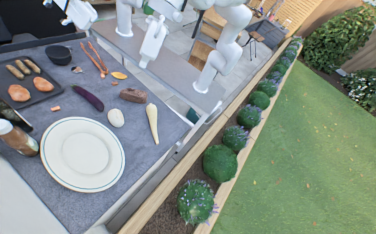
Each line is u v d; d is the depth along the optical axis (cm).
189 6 418.6
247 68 342.7
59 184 55.4
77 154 61.9
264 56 415.0
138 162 69.1
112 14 272.4
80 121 67.6
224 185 130.0
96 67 89.3
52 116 66.8
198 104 104.5
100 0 241.5
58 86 74.6
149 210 101.6
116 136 71.9
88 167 60.8
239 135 146.8
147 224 100.7
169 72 111.8
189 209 95.0
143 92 84.9
